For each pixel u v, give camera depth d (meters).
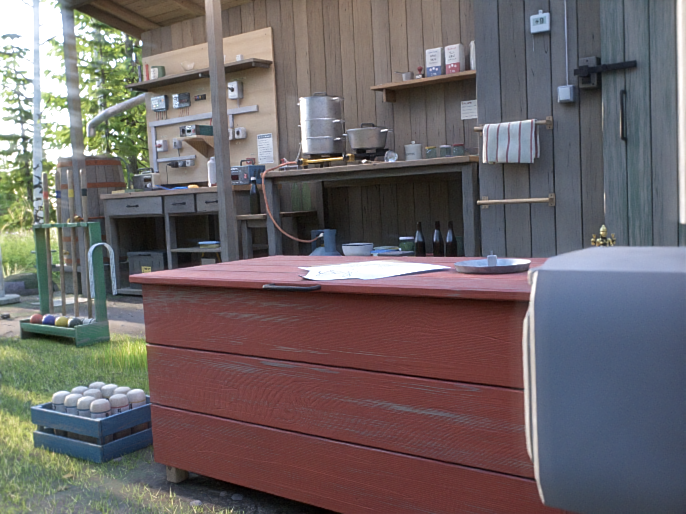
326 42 5.078
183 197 5.342
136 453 2.115
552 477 0.225
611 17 3.250
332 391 1.501
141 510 1.714
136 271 5.890
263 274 1.676
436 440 1.361
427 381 1.361
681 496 0.202
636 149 3.237
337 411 1.498
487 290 1.243
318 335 1.509
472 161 3.849
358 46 4.921
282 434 1.597
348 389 1.475
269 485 1.636
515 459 1.268
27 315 5.102
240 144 5.605
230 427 1.695
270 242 4.759
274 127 5.383
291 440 1.583
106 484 1.886
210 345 1.710
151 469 1.977
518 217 3.688
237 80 5.561
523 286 1.244
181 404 1.793
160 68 5.887
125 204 5.755
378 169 4.229
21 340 4.089
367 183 4.883
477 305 1.285
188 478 1.901
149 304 1.831
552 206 3.576
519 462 1.264
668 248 0.243
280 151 5.423
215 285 1.644
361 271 1.572
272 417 1.611
